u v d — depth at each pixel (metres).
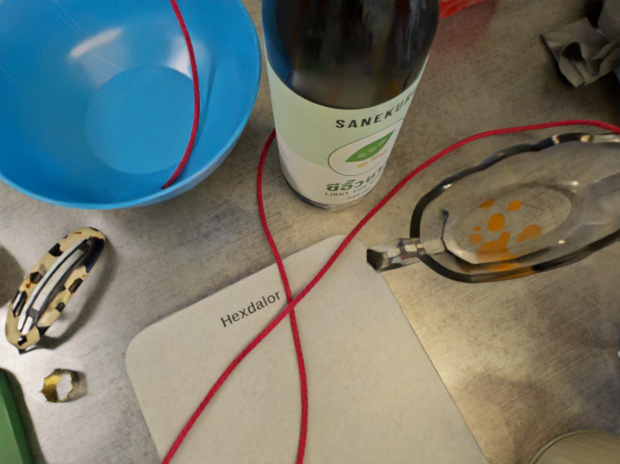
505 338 0.289
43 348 0.288
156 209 0.314
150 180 0.299
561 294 0.297
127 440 0.273
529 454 0.270
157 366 0.268
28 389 0.281
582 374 0.283
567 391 0.280
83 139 0.312
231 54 0.304
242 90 0.296
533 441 0.272
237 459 0.254
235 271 0.302
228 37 0.300
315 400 0.262
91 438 0.273
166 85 0.325
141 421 0.276
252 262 0.303
